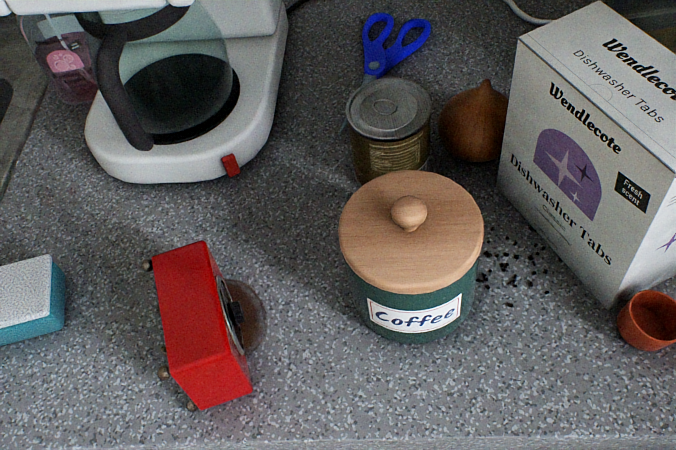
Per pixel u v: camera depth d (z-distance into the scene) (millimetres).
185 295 467
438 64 695
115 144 619
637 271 464
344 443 475
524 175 528
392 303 453
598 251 476
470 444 471
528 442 465
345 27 753
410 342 501
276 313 538
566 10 720
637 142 384
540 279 527
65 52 671
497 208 574
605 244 464
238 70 662
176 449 492
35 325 535
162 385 512
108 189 645
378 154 545
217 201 619
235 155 615
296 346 517
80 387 520
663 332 484
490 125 560
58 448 492
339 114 669
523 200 549
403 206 440
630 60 423
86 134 634
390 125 537
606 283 487
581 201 467
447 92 668
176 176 619
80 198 643
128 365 526
